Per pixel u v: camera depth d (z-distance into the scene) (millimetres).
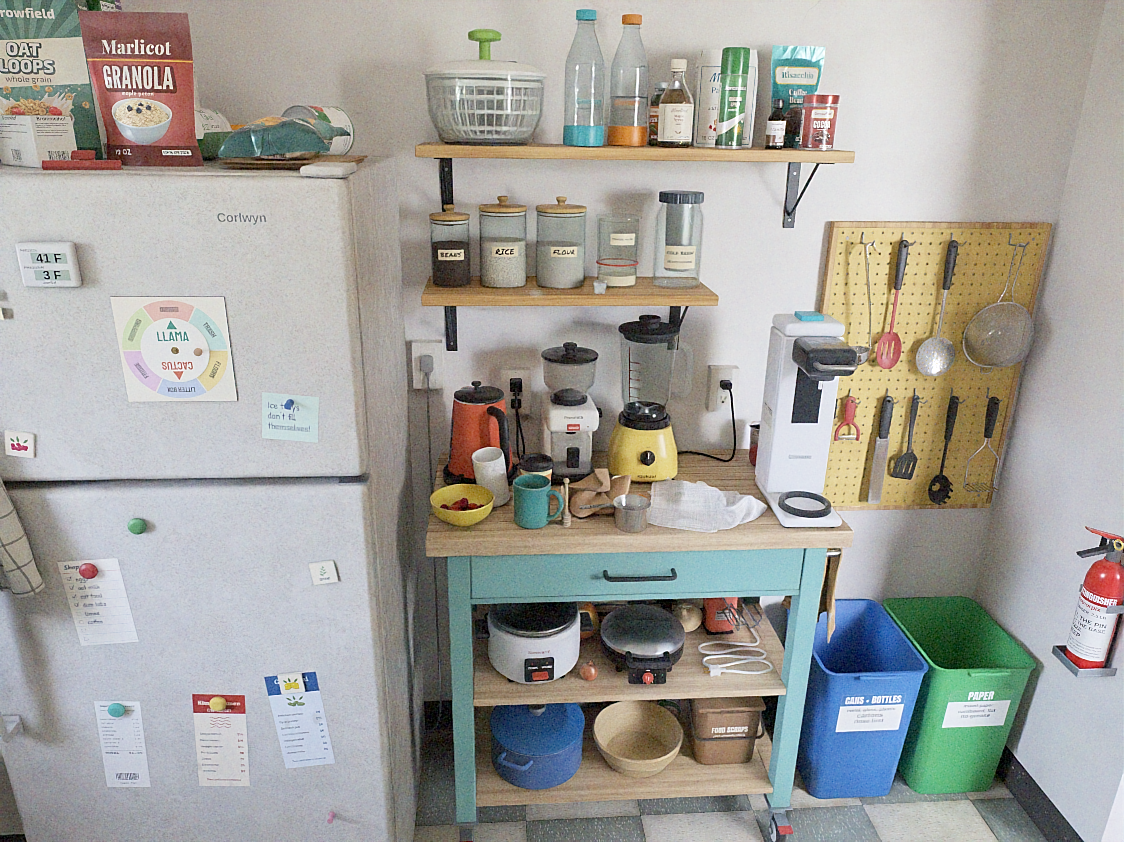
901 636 2245
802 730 2295
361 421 1367
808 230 2047
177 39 1327
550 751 2002
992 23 1910
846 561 2394
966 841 2132
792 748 2019
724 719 2070
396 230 1861
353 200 1305
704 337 2124
